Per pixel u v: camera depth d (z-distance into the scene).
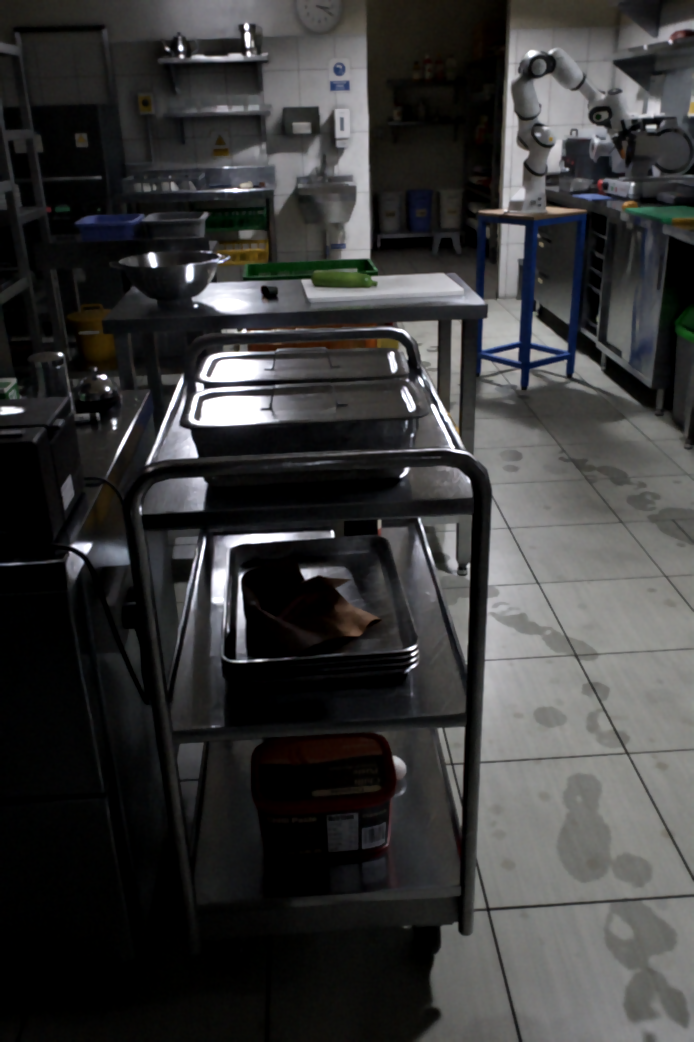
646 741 2.041
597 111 4.207
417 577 1.640
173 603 1.909
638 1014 1.431
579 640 2.433
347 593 1.525
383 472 1.180
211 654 1.426
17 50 4.188
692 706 2.154
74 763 1.234
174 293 2.463
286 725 1.237
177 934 1.597
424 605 1.547
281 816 1.411
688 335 3.775
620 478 3.472
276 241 6.518
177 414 1.498
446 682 1.338
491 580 2.755
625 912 1.612
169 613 1.850
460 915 1.409
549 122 6.286
